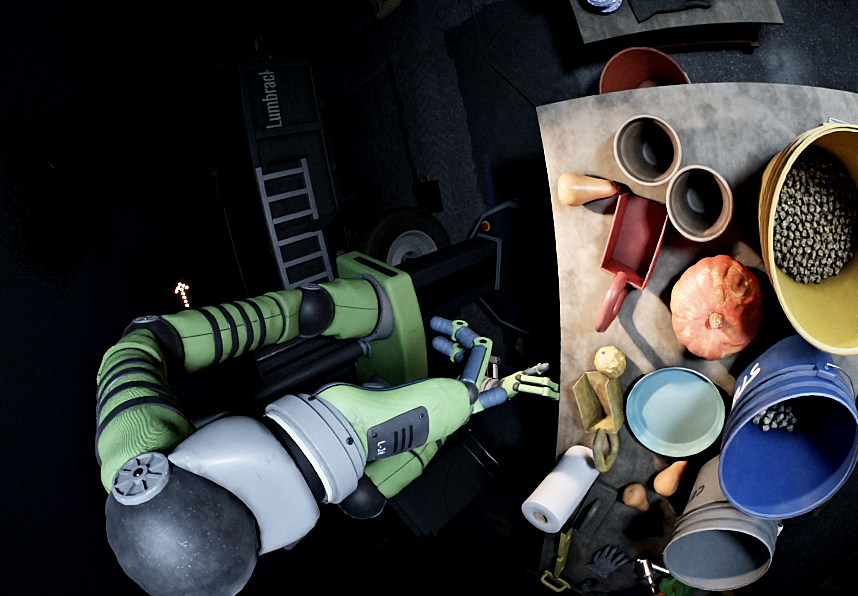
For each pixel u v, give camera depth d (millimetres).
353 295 744
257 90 1358
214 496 100
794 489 194
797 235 247
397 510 2366
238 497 111
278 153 1514
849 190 138
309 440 136
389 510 5272
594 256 604
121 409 133
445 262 1248
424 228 1885
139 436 112
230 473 108
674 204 386
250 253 2843
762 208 216
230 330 463
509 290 1501
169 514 78
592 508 738
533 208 1249
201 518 87
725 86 273
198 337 408
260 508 116
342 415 158
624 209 505
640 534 662
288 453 132
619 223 514
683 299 409
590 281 631
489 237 1475
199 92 4082
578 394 674
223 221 7233
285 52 1766
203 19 2256
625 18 524
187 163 8690
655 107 391
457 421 206
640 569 675
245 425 127
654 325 539
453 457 2311
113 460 94
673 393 527
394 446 179
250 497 113
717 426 440
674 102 360
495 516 2872
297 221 1651
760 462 294
